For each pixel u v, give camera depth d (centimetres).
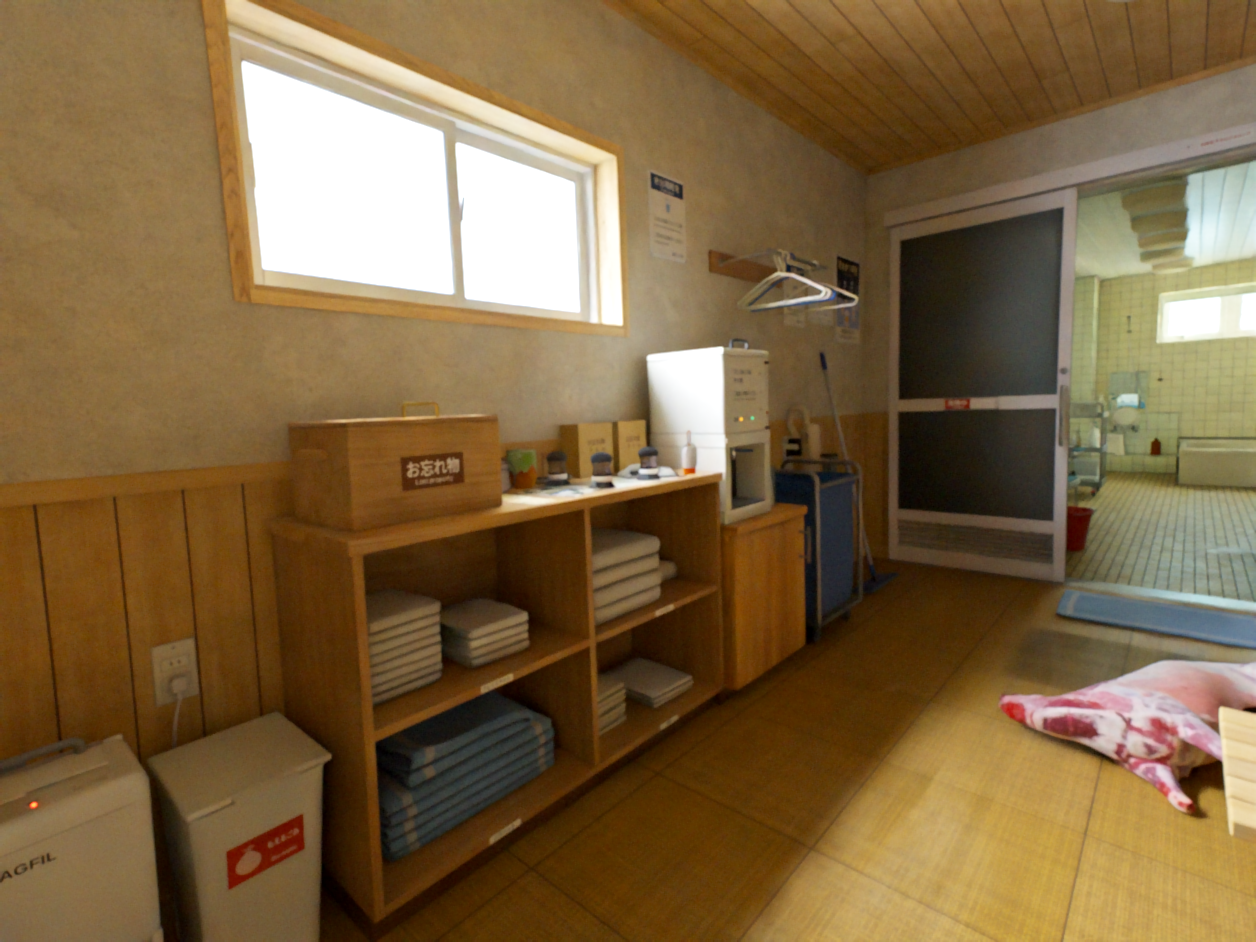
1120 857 138.8
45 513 111.9
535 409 193.7
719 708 207.8
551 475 175.6
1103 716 170.2
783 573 225.9
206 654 130.6
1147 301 766.3
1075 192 312.1
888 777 168.0
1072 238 314.2
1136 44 257.7
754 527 206.6
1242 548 393.6
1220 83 280.4
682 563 211.2
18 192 108.5
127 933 97.9
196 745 121.9
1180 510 517.9
